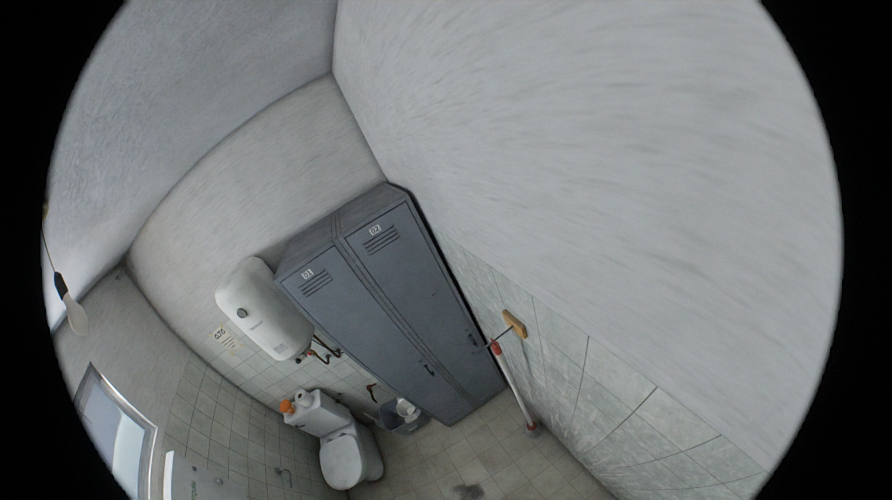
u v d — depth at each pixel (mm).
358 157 1122
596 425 486
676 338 167
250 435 954
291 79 713
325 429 1431
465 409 1597
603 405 396
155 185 493
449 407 1486
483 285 745
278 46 427
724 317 103
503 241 448
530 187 288
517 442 1347
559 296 368
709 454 99
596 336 319
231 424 872
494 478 1167
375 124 772
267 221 1016
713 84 53
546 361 601
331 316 873
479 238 550
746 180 61
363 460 1238
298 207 1071
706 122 73
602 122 150
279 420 1336
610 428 409
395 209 846
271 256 1079
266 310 862
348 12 372
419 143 529
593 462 720
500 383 1657
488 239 507
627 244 193
